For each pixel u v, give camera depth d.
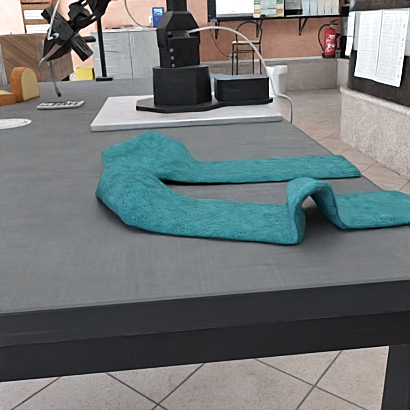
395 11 2.886
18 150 0.761
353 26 3.467
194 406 1.236
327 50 6.343
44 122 0.981
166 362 0.365
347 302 0.348
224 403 1.242
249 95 1.016
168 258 0.391
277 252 0.394
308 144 0.729
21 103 1.246
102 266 0.382
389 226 0.431
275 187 0.547
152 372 1.362
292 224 0.398
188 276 0.362
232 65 6.006
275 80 6.034
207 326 0.344
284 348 0.370
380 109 3.131
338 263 0.373
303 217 0.410
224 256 0.391
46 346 0.349
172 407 1.235
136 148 0.621
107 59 5.746
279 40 6.380
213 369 1.365
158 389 1.298
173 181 0.582
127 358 0.360
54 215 0.490
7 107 1.190
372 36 3.200
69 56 4.111
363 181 0.556
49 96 1.355
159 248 0.409
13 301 0.338
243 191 0.538
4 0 5.817
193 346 0.362
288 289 0.339
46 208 0.510
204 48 6.302
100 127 0.872
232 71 6.036
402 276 0.350
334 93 6.258
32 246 0.422
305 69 6.543
